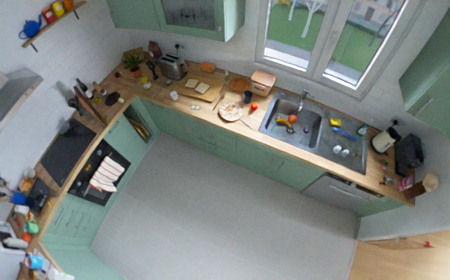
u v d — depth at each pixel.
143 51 1.895
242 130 1.405
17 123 0.975
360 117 1.428
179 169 2.215
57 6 0.862
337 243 1.738
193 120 1.646
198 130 1.709
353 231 1.787
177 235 1.833
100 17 1.365
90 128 1.440
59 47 1.125
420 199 1.012
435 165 0.955
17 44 0.755
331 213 1.915
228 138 1.634
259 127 1.412
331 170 1.236
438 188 0.855
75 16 1.125
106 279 1.223
